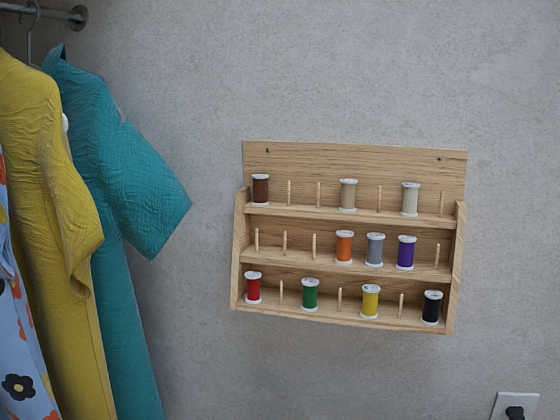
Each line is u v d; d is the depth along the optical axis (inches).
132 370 26.18
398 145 23.95
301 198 26.03
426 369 26.94
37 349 17.07
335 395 29.44
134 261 31.37
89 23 27.47
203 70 26.05
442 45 21.81
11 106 18.18
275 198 26.50
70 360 20.89
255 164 26.30
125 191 22.49
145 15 26.16
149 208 23.38
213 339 31.12
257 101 25.61
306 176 25.59
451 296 22.39
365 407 29.02
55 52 22.58
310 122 25.04
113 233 23.44
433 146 23.39
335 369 28.86
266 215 26.96
